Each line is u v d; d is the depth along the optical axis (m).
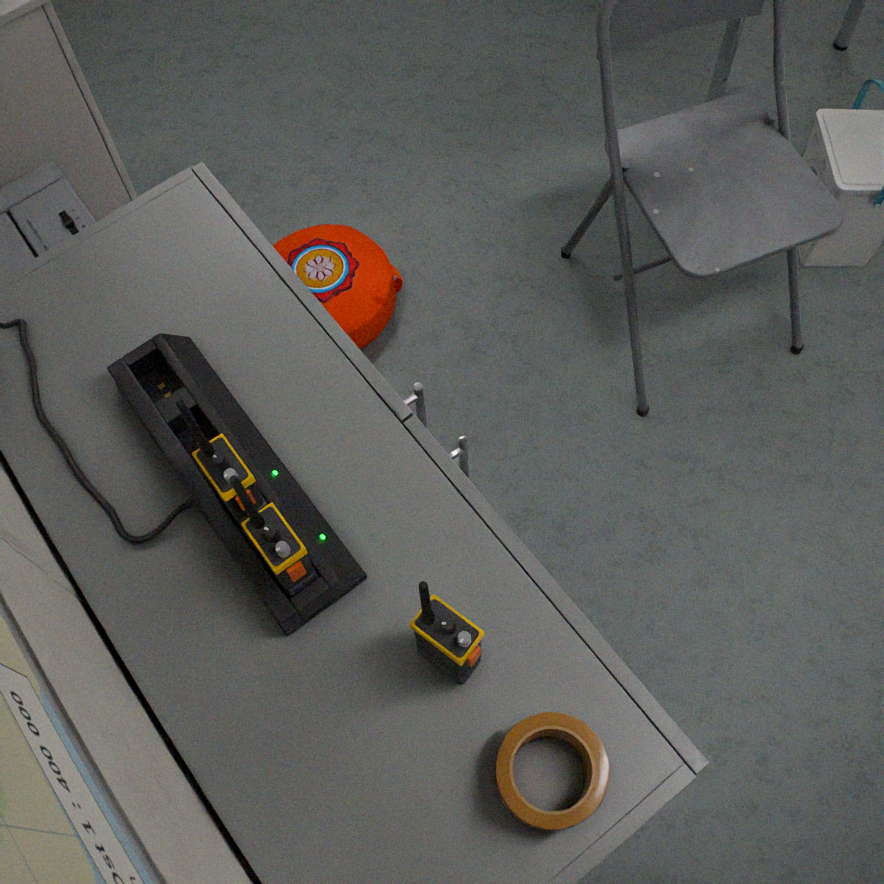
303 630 0.971
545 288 2.192
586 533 1.923
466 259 2.232
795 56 2.537
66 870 0.431
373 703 0.937
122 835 0.552
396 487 1.041
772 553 1.897
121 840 0.543
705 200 1.729
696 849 1.649
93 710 0.752
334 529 1.020
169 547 1.013
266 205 2.316
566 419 2.039
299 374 1.107
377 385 1.101
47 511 1.034
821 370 2.086
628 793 0.894
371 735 0.923
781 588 1.864
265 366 1.113
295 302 1.152
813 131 2.067
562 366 2.098
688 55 2.537
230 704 0.938
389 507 1.031
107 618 0.979
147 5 2.672
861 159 1.966
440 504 1.032
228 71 2.534
